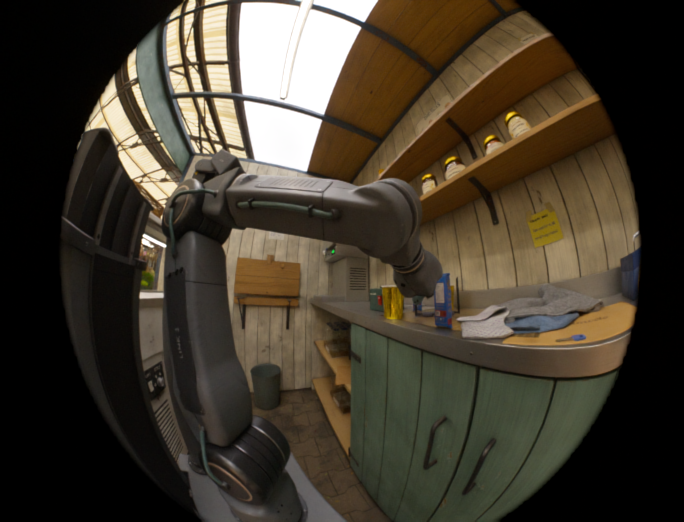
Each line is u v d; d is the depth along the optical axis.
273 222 0.184
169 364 0.165
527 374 0.113
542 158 0.263
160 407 0.238
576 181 0.190
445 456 0.166
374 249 0.180
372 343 0.461
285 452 0.152
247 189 0.165
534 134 0.211
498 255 0.466
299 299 1.437
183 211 0.160
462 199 0.565
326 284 1.581
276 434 0.166
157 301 0.381
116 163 0.050
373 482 0.299
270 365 1.176
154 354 0.315
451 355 0.227
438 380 0.242
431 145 0.654
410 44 0.535
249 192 0.163
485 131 0.484
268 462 0.116
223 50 0.645
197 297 0.153
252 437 0.138
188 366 0.124
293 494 0.115
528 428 0.076
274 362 1.218
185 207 0.161
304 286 1.482
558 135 0.166
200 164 0.254
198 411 0.106
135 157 1.459
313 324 1.424
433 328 0.308
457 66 0.530
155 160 1.930
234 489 0.060
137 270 0.131
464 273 0.589
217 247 0.211
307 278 1.514
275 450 0.141
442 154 0.697
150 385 0.231
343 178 1.881
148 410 0.077
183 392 0.112
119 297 0.083
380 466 0.303
